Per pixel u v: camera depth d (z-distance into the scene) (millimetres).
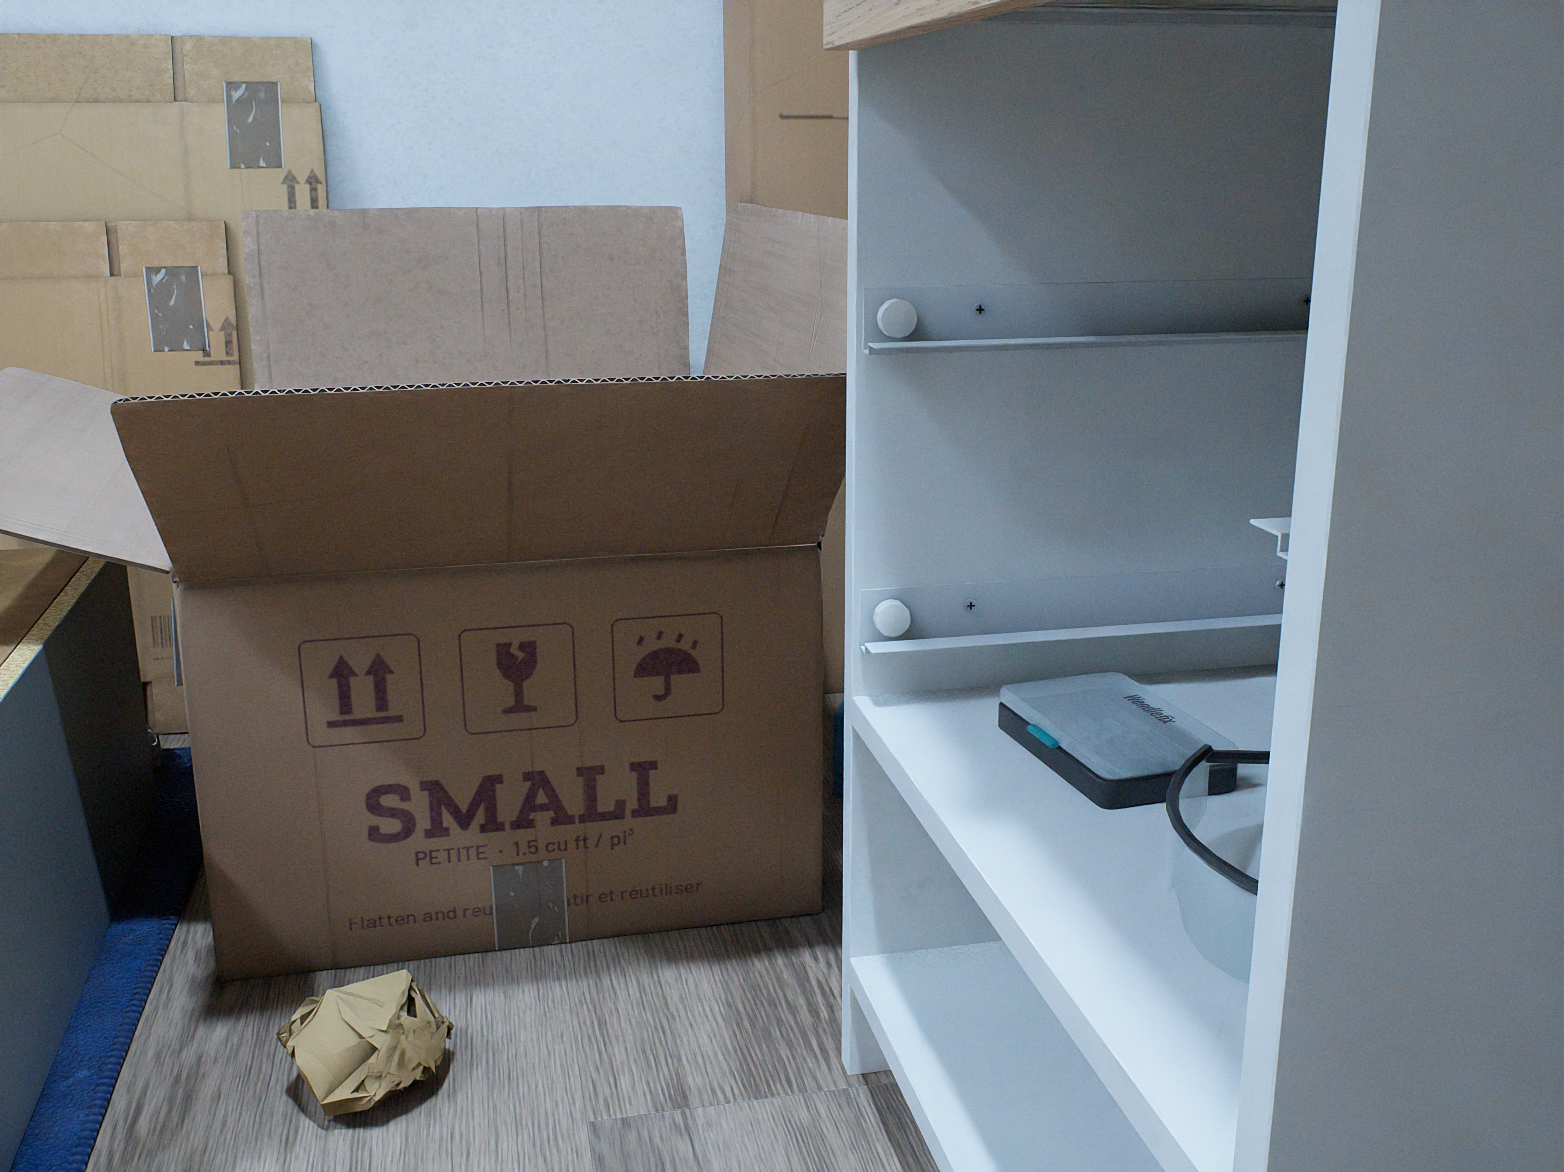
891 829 834
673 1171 790
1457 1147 407
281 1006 944
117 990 952
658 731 989
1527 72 328
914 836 838
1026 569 809
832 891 1087
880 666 806
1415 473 349
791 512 932
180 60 1357
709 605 974
